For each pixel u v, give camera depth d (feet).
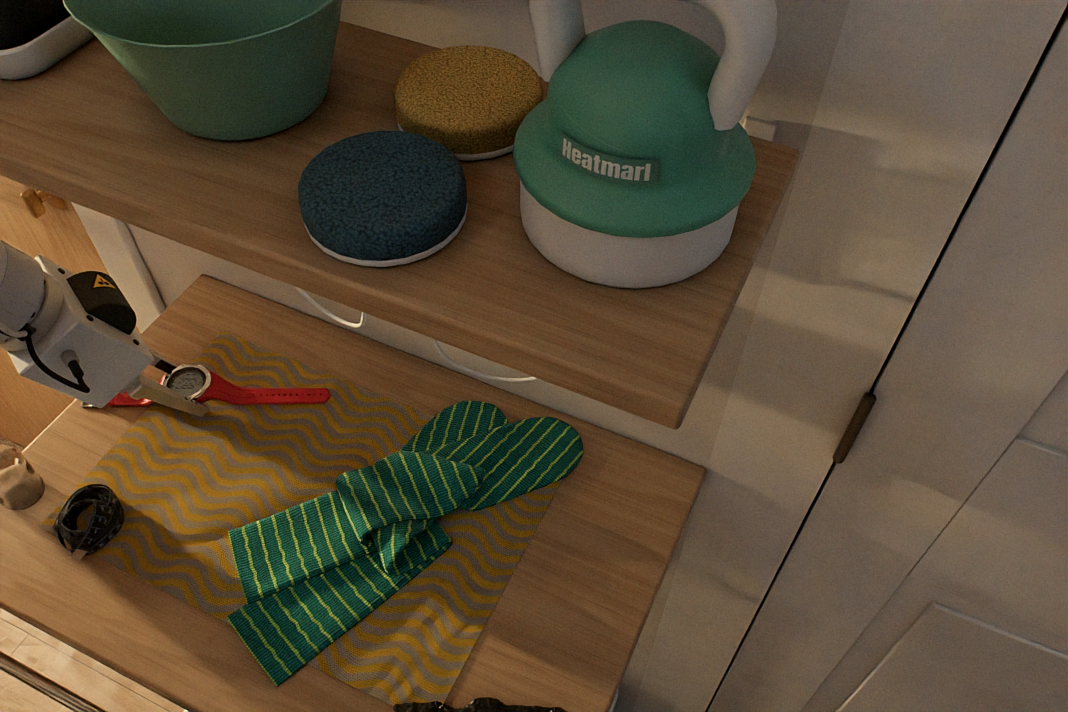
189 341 3.071
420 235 1.460
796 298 2.117
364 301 1.491
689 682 4.107
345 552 2.543
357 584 2.496
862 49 1.614
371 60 1.891
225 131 1.665
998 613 2.730
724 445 2.665
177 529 2.608
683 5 1.703
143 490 2.690
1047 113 1.567
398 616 2.450
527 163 1.429
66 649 5.380
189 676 2.338
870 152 1.756
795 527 2.816
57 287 2.297
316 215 1.460
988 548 2.500
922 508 2.498
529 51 1.935
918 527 2.568
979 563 2.566
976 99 1.590
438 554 2.561
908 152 1.721
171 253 3.288
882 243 1.899
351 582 2.499
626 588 2.517
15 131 1.716
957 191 1.736
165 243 3.253
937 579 2.711
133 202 1.594
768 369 2.339
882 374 2.195
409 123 1.660
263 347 3.056
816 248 1.984
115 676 5.282
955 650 2.962
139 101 1.784
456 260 1.510
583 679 2.351
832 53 1.644
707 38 1.731
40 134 1.711
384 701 2.303
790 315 2.165
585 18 1.816
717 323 1.430
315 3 1.793
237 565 2.526
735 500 2.853
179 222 1.568
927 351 2.078
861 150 1.761
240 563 2.530
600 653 2.397
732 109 1.289
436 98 1.670
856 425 2.304
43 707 5.161
